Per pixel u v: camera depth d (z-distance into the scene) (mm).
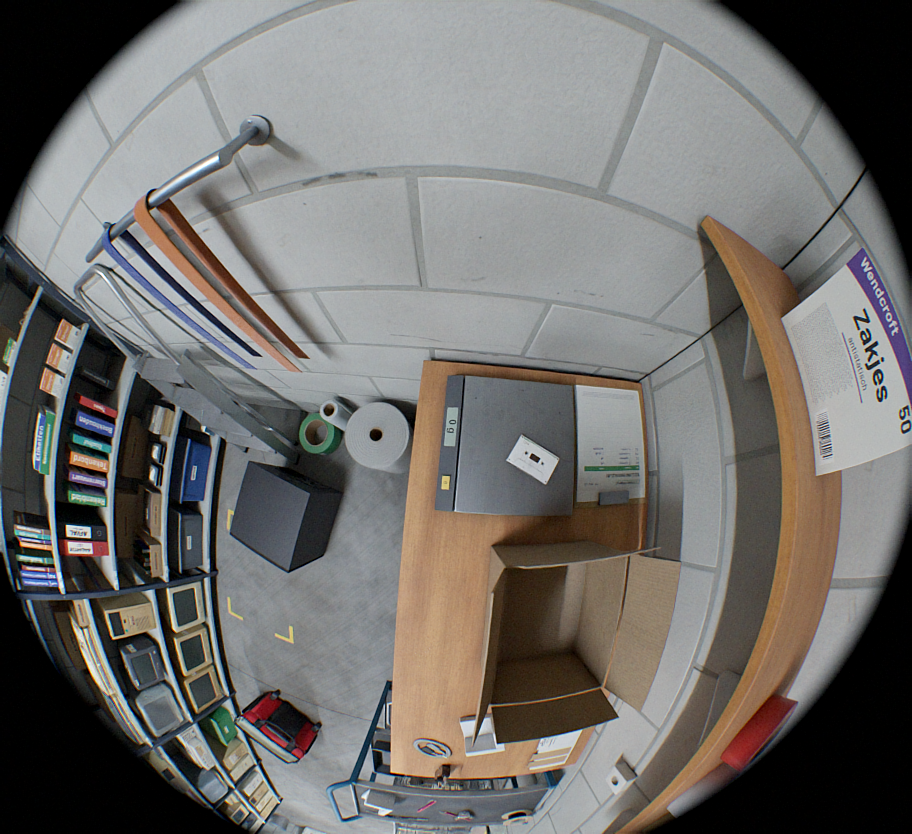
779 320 137
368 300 501
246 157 189
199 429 1282
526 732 210
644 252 298
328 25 63
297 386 1077
